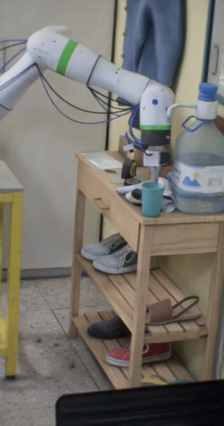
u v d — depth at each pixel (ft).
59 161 14.204
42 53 10.485
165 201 10.276
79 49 10.491
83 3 13.504
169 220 10.045
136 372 10.615
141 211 10.180
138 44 11.573
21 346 12.686
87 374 12.092
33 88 13.691
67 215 14.547
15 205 11.045
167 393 9.184
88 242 14.821
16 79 10.800
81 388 11.747
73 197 14.478
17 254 11.266
